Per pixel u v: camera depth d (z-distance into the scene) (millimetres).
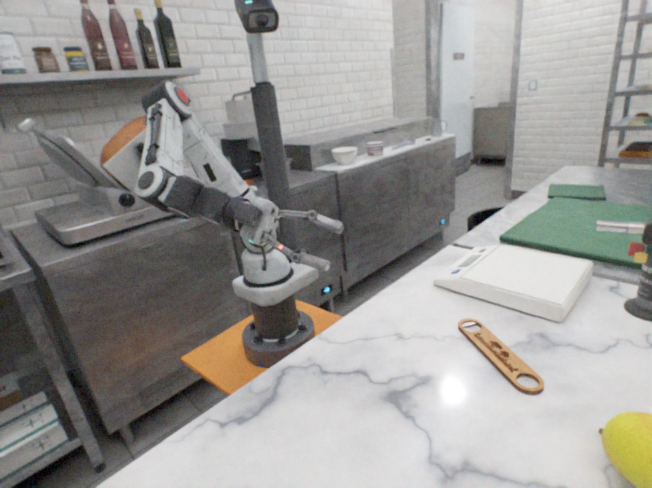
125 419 1547
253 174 2142
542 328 633
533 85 3667
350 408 516
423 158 2697
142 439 1625
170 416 1729
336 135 2487
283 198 858
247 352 846
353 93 3073
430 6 4114
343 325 700
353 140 2436
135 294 1436
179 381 1688
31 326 1242
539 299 648
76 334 1318
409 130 2856
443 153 2884
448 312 704
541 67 3586
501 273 747
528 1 3490
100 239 1407
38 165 1717
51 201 1775
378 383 554
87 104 1807
